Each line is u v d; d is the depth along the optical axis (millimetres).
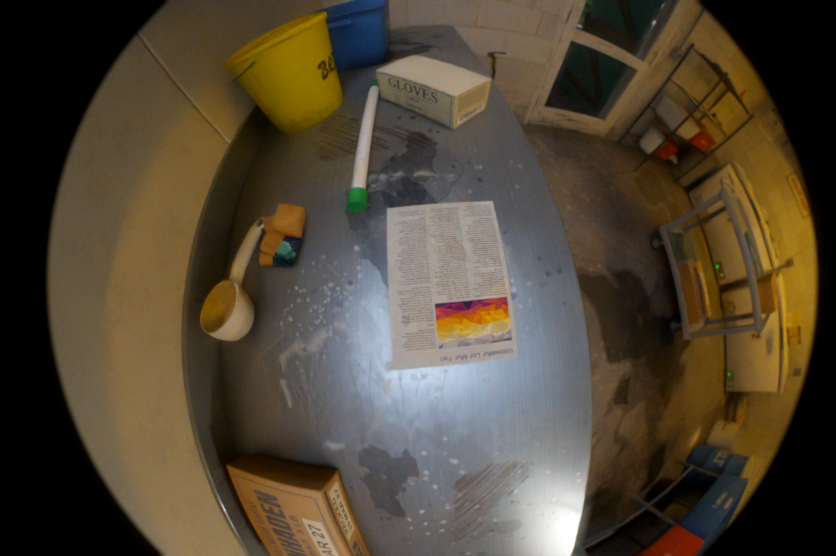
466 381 266
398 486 227
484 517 208
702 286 865
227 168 295
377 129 375
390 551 185
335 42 349
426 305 288
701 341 1029
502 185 336
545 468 227
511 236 313
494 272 298
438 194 331
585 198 1341
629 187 1391
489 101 400
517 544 183
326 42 244
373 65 465
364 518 207
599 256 1230
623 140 1502
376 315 288
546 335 278
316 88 311
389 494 222
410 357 272
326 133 377
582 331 277
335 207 330
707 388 898
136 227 119
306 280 301
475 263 301
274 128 402
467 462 237
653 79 705
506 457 236
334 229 320
